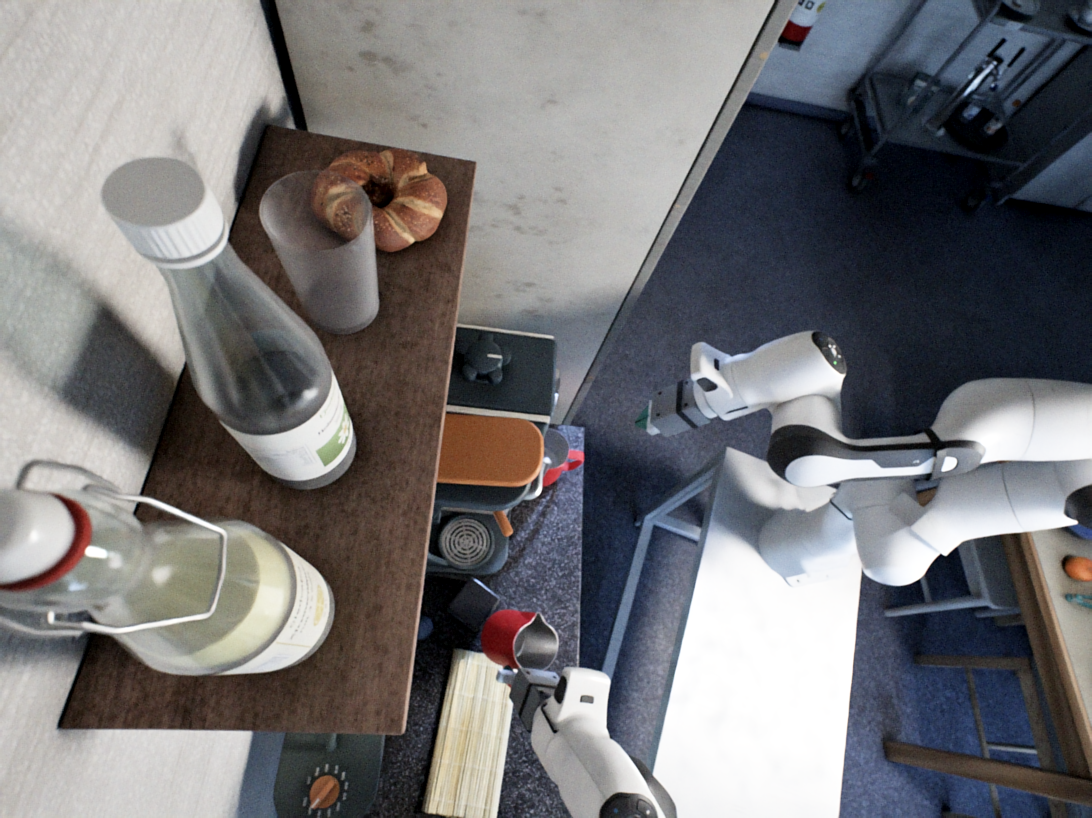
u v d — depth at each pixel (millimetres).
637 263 801
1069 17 2398
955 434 733
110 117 330
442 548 1031
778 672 1240
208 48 429
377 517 423
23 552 137
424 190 504
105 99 325
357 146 553
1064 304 2995
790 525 1263
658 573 2046
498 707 972
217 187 464
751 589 1301
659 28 508
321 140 548
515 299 891
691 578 1328
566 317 931
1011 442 735
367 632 392
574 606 1069
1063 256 3143
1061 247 3170
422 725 949
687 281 2592
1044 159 2966
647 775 672
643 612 1983
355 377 462
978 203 3061
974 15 2731
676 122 593
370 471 435
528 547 1096
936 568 2259
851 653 1286
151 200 196
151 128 369
